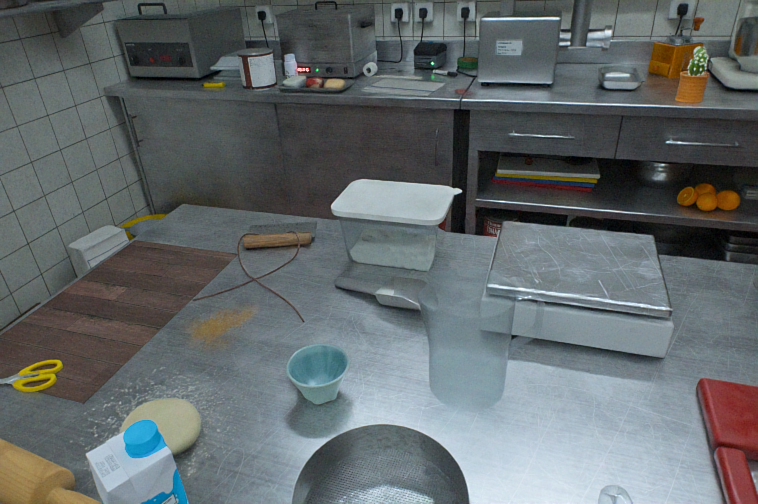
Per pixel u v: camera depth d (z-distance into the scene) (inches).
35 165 87.96
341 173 95.39
